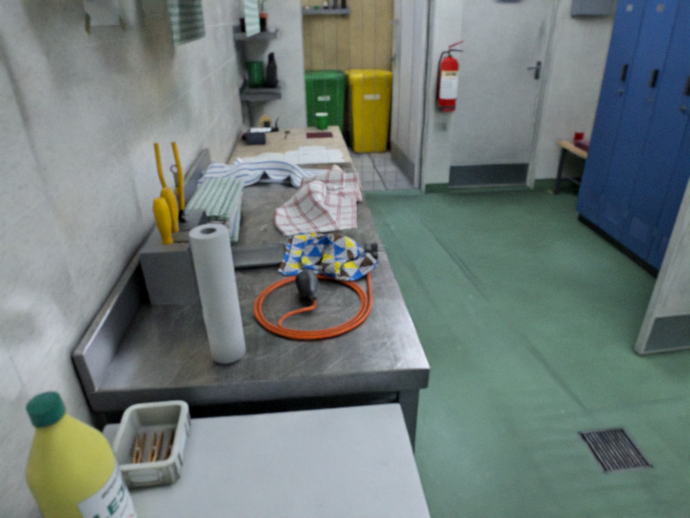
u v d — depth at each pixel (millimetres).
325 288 1080
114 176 987
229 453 737
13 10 642
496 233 3464
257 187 1707
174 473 681
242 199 1600
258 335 927
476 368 2166
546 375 2113
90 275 851
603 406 1936
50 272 715
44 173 712
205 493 674
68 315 763
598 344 2300
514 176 4334
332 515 642
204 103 1980
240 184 1496
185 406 760
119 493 531
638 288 2754
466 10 3655
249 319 975
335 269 1097
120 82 1042
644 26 2741
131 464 660
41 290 687
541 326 2442
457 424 1873
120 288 936
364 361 853
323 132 3077
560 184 4291
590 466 1679
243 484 687
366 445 748
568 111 3988
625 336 2351
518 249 3229
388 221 3688
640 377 2084
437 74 3652
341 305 1017
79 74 843
